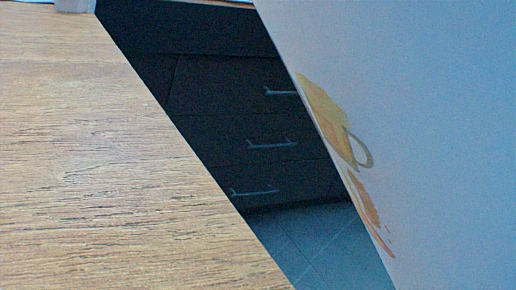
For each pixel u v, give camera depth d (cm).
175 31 147.6
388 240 11.9
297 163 205.3
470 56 5.9
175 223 70.1
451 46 5.9
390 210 10.3
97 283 58.1
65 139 78.6
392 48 6.3
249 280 65.1
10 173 68.9
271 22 8.1
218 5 149.8
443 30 5.7
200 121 171.2
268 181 202.9
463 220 9.1
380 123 7.8
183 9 145.0
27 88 87.3
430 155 7.8
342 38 6.7
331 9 6.3
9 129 76.6
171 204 73.1
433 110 6.9
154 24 143.3
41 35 105.1
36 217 63.7
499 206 8.4
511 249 9.6
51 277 56.9
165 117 91.9
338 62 7.2
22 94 85.3
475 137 7.1
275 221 221.0
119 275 60.0
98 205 68.7
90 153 77.5
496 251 9.7
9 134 75.7
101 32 114.2
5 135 75.2
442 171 8.0
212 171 185.8
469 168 7.7
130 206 70.4
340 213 238.8
